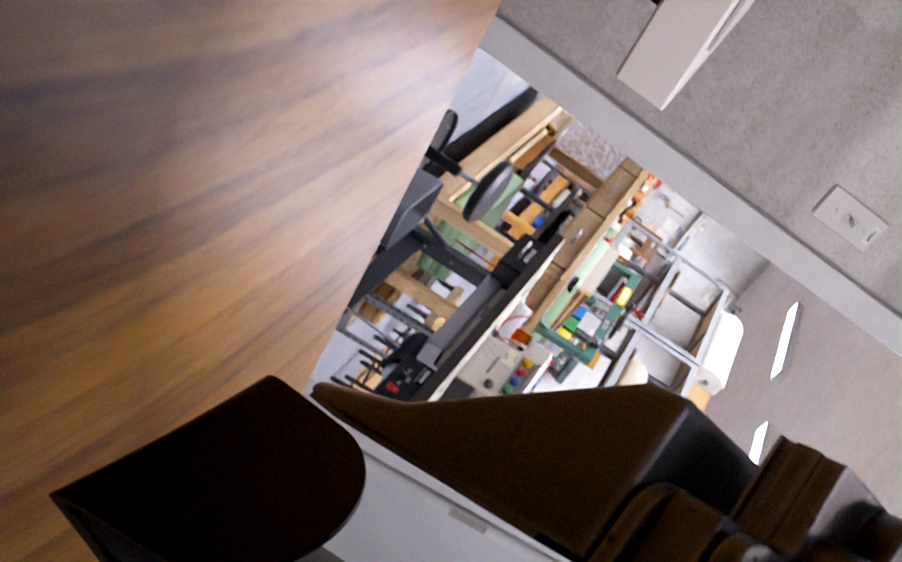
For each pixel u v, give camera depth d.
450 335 2.558
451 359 2.390
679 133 1.277
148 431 0.243
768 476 0.087
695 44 0.393
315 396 0.130
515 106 4.722
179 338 0.214
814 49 1.170
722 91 1.227
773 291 10.214
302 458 0.115
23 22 0.113
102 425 0.214
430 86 0.257
